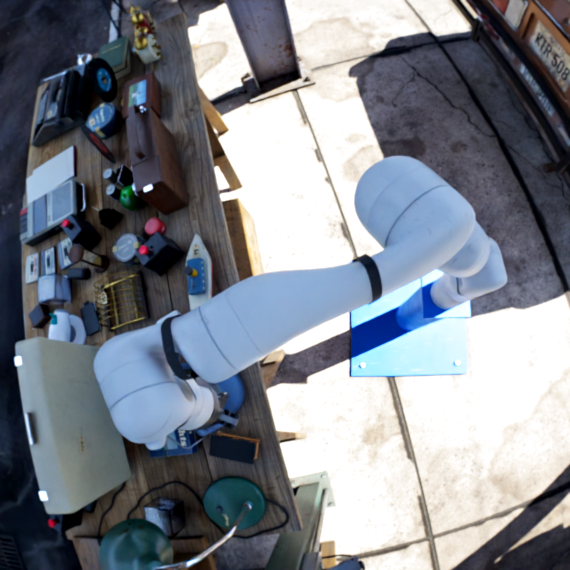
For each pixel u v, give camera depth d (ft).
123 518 2.687
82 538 2.628
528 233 4.901
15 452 5.758
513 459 4.265
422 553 4.203
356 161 5.671
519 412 4.401
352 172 5.642
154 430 0.892
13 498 5.560
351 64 6.127
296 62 5.801
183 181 3.263
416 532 4.303
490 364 4.643
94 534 2.695
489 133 5.350
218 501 2.496
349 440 4.800
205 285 2.855
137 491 2.722
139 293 3.102
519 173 5.131
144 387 0.917
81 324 3.130
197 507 2.608
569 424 4.177
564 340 4.463
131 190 3.077
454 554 4.097
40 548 5.223
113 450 2.341
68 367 2.111
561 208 4.860
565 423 4.196
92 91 3.877
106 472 2.132
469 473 4.361
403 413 4.762
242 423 2.699
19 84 8.343
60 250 3.359
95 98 3.827
